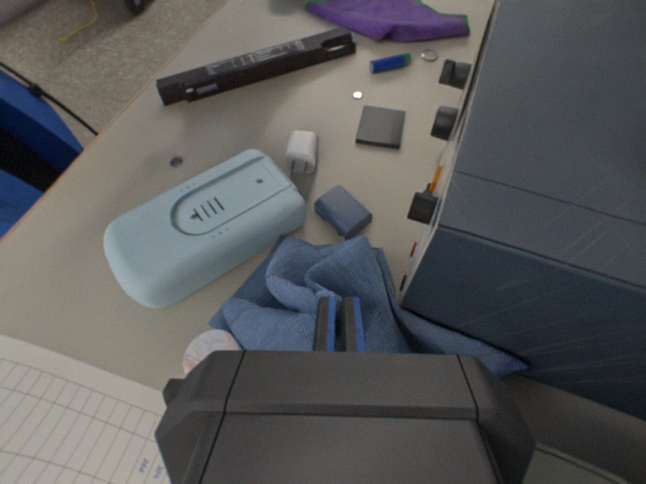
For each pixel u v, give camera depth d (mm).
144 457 246
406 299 229
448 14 498
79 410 260
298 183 361
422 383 114
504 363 244
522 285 171
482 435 101
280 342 216
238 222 293
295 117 405
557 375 240
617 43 222
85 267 316
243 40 474
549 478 148
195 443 114
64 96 1701
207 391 112
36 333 288
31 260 320
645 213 163
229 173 321
